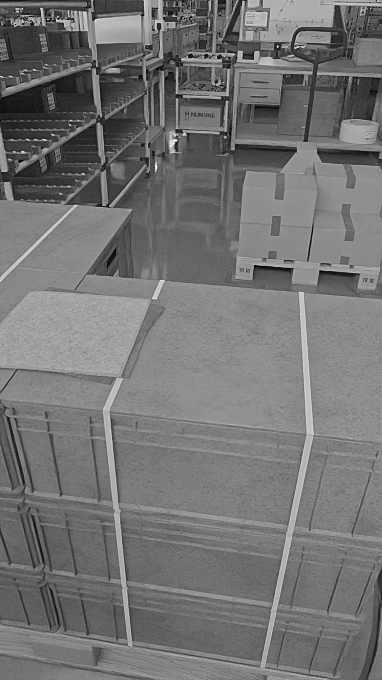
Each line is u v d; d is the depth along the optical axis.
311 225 2.751
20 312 0.902
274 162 5.170
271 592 0.904
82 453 0.772
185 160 5.166
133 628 1.048
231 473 0.748
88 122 2.957
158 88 9.177
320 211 2.970
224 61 4.898
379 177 2.871
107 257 1.198
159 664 1.172
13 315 0.893
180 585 0.933
